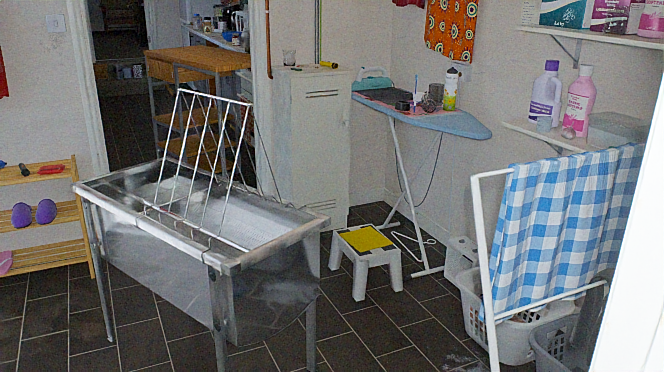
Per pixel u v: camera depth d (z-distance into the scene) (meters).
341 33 3.220
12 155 2.675
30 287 2.697
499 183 2.666
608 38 1.708
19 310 2.510
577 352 2.122
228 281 1.585
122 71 7.146
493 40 2.545
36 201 2.805
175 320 2.460
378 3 3.254
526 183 0.869
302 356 2.238
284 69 2.985
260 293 1.685
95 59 7.130
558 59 2.208
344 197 3.273
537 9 2.266
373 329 2.416
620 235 1.031
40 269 2.655
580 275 1.011
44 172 2.550
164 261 1.818
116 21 10.436
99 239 2.137
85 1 6.718
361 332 2.394
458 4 2.626
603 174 0.941
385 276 2.844
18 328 2.381
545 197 0.908
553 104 2.102
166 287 1.867
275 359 2.219
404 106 2.649
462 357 2.240
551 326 2.037
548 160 0.885
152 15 7.122
